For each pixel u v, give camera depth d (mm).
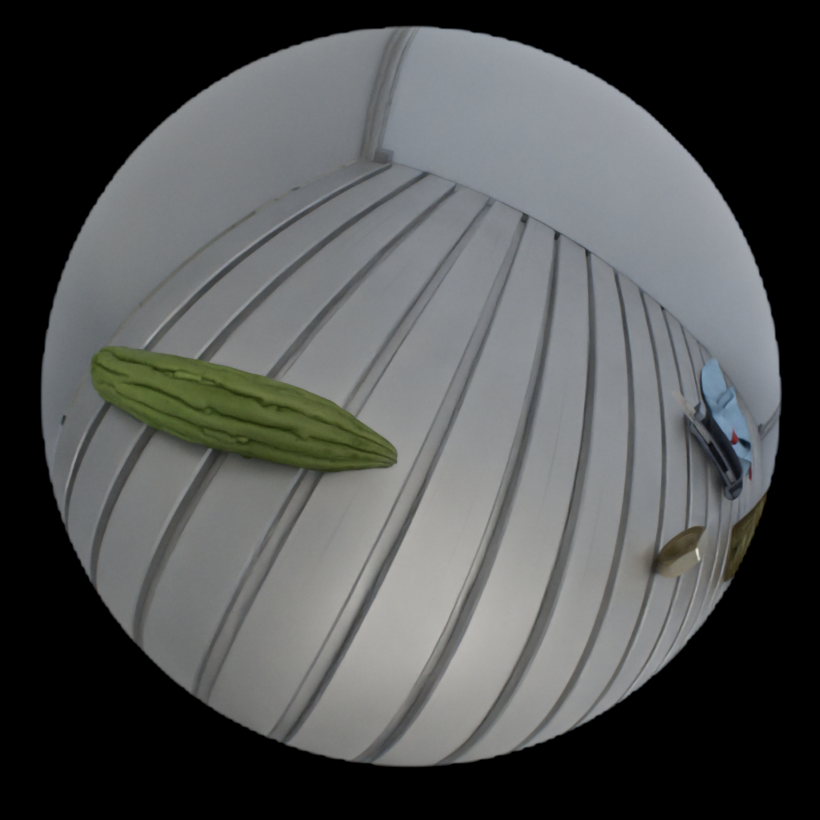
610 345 240
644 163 199
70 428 105
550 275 292
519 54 143
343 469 136
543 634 120
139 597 84
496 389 187
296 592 112
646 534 158
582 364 217
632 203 252
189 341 158
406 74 223
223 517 120
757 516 119
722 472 194
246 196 212
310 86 165
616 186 247
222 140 141
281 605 108
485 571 136
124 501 105
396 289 211
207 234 196
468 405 177
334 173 296
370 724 81
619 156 213
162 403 104
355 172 305
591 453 180
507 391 188
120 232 108
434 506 145
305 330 183
